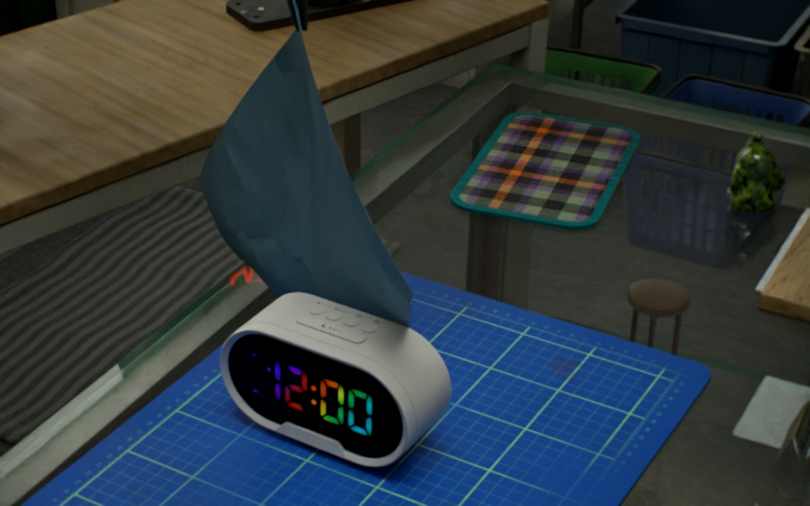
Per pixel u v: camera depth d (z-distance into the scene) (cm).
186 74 136.8
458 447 94.2
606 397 98.9
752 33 388.3
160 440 94.8
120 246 310.2
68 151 122.9
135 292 294.4
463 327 106.3
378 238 84.1
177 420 96.7
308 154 96.7
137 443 94.5
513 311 108.2
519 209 121.6
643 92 321.4
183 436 95.2
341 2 149.8
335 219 93.7
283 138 99.5
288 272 101.9
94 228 315.9
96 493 90.2
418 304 109.0
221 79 135.8
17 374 269.8
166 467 92.4
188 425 96.2
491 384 100.2
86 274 300.3
